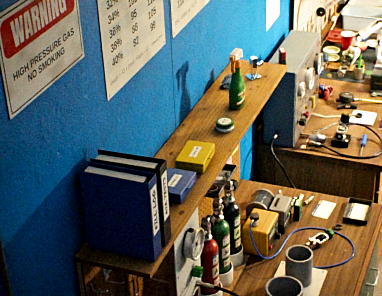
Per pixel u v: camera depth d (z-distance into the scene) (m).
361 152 3.786
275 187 3.581
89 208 2.215
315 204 3.459
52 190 2.092
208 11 2.984
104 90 2.282
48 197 2.078
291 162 3.889
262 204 3.248
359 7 5.100
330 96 4.300
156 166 2.186
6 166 1.869
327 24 4.947
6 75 1.804
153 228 2.176
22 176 1.942
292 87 3.699
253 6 3.510
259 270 3.100
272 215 3.192
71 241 2.239
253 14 3.529
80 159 2.212
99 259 2.246
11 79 1.825
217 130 2.827
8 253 1.938
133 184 2.112
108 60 2.269
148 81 2.565
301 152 3.827
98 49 2.208
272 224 3.149
